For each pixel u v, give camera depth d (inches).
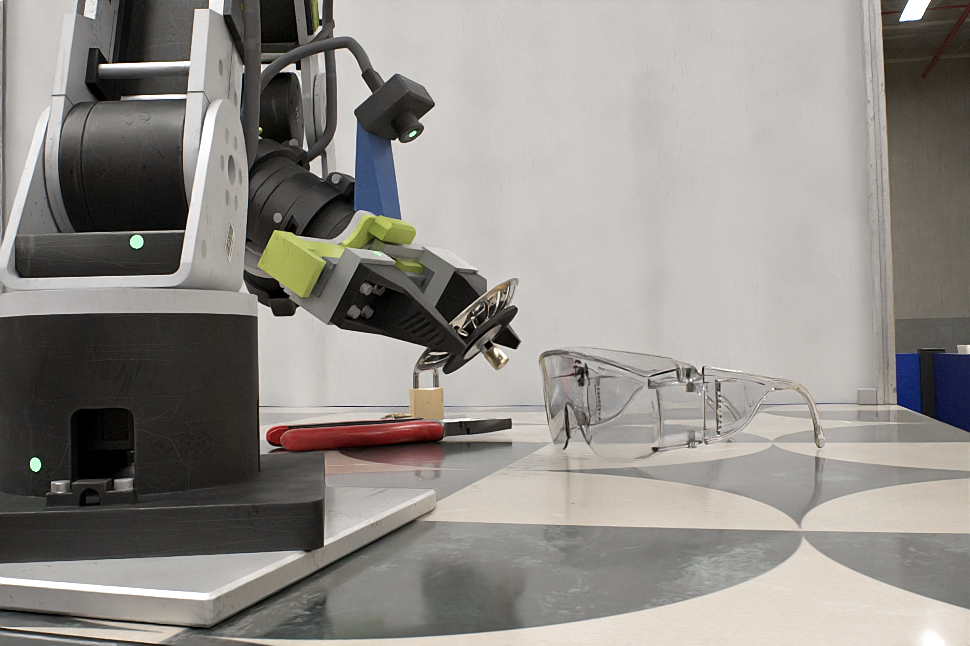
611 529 13.70
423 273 22.87
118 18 15.46
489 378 44.86
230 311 12.66
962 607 9.09
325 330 47.51
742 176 41.81
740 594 9.90
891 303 38.85
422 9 46.30
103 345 11.56
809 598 9.65
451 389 45.28
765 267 41.43
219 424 12.40
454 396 45.18
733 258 42.06
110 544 10.62
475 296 22.33
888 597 9.57
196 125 13.24
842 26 40.62
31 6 53.06
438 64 45.77
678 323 42.78
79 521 10.57
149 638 8.75
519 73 44.86
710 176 42.60
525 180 44.70
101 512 10.61
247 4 14.71
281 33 23.54
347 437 25.84
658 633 8.63
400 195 46.63
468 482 18.96
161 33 15.81
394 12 46.83
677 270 42.84
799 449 23.34
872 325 40.08
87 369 11.52
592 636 8.60
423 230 46.28
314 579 11.02
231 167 14.46
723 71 42.25
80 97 13.92
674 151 42.97
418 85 21.33
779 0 41.56
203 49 13.59
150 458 11.71
